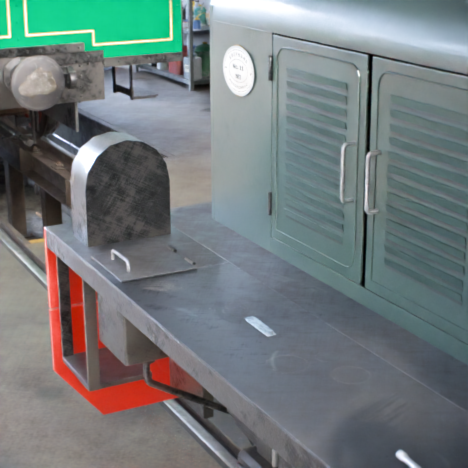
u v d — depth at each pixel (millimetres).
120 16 7421
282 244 3052
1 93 7169
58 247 3286
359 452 1985
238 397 2250
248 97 3106
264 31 2961
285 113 2924
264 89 3011
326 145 2750
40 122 8533
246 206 3222
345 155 2626
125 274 2925
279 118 2958
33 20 7134
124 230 3222
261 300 2748
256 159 3118
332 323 2596
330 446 2009
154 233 3274
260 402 2189
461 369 2334
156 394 3766
